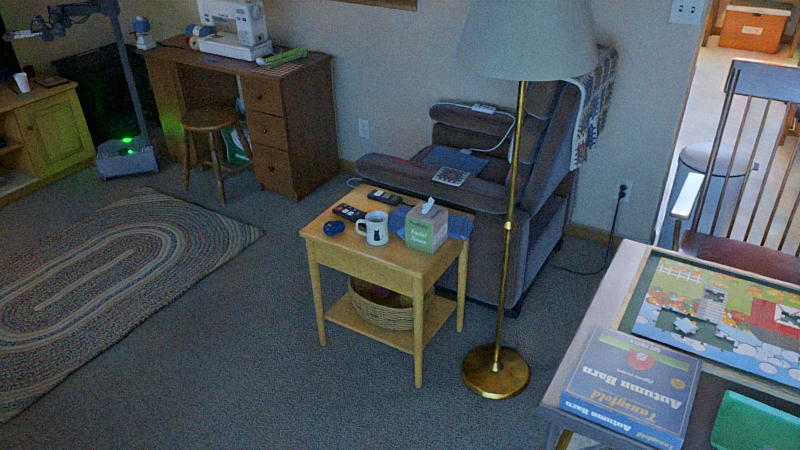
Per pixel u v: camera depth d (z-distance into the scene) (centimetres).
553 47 152.4
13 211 350.7
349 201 240.6
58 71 391.4
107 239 323.1
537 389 233.4
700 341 151.6
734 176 257.5
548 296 279.3
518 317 267.7
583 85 210.6
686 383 135.2
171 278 293.9
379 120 351.0
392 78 332.1
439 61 311.9
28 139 353.2
